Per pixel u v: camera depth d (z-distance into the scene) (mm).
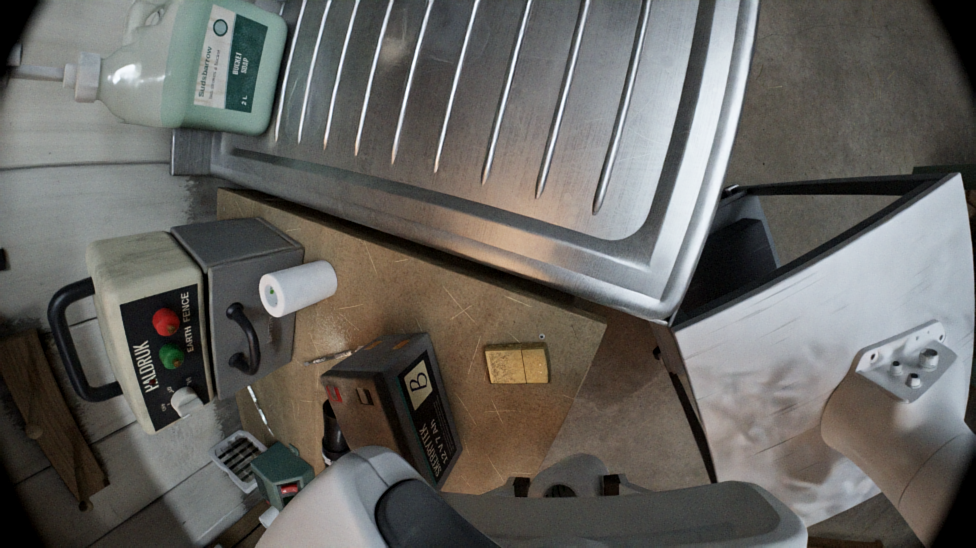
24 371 141
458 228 246
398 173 259
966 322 147
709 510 96
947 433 98
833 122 667
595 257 217
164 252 203
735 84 156
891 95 536
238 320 255
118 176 237
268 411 462
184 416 210
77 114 166
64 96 145
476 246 243
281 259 300
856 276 214
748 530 74
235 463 449
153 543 311
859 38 536
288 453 458
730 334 279
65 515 168
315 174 283
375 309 317
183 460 395
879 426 168
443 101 232
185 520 391
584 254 219
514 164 227
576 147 210
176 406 210
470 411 307
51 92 130
